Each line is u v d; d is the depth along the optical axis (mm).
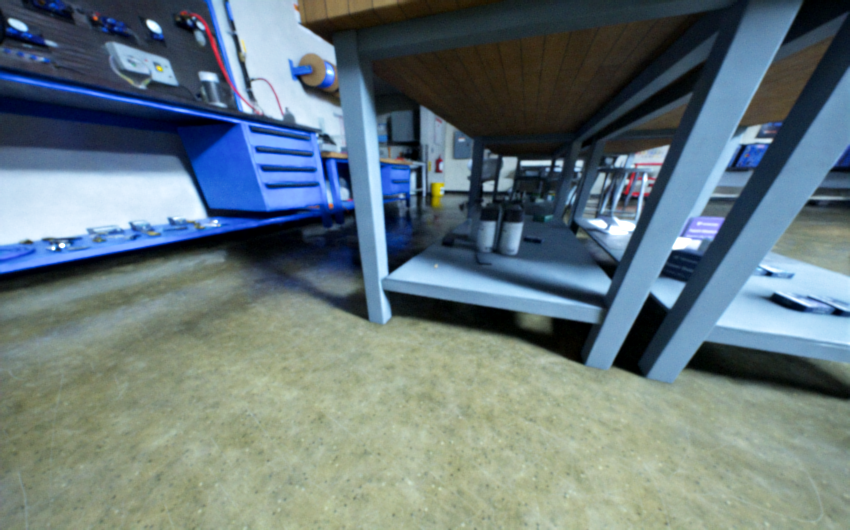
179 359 623
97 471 388
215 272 1177
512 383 558
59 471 388
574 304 554
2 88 866
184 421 467
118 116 1230
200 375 574
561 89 751
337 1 406
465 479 381
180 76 1389
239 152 1368
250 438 438
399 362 619
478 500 356
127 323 772
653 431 455
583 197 1618
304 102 2327
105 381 556
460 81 693
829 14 338
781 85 706
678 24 428
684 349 517
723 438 444
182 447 423
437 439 439
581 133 1298
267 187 1475
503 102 887
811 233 2105
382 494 362
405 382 559
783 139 362
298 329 748
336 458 408
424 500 356
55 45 1003
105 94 874
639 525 332
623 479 382
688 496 363
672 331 514
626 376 580
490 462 404
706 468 398
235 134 1322
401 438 440
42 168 1138
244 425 461
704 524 333
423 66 600
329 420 471
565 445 430
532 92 779
